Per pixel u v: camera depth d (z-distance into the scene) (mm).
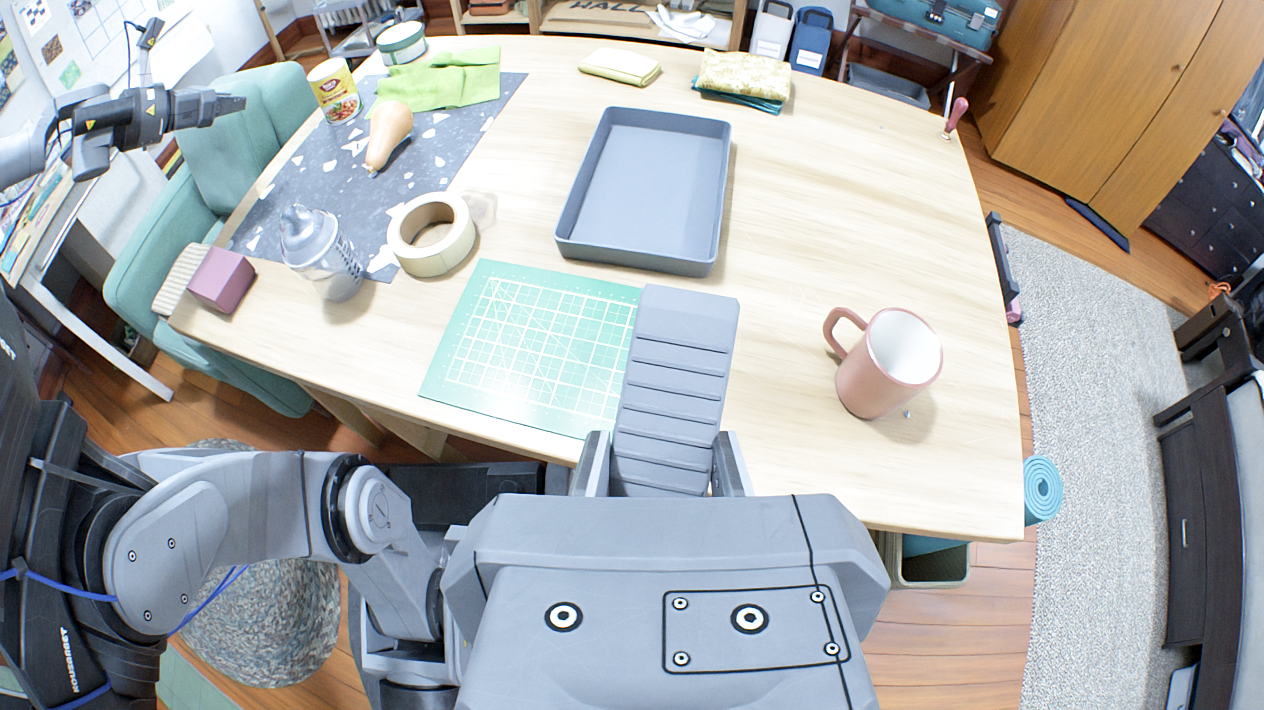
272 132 820
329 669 884
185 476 236
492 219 567
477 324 497
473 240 546
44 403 124
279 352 473
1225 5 495
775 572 103
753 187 610
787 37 1763
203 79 1708
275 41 1939
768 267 550
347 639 929
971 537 424
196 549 225
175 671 751
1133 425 1277
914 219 606
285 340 481
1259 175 1022
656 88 708
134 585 154
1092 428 1268
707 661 82
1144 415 1298
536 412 457
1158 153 1273
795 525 114
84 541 132
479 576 106
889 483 441
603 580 102
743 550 107
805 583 99
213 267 478
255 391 856
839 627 87
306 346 478
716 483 164
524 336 493
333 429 1178
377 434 1129
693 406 185
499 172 607
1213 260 1650
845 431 464
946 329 526
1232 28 537
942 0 1301
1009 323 797
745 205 593
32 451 100
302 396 996
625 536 112
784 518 116
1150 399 1333
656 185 596
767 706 70
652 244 552
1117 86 1186
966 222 615
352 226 559
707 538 111
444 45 787
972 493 436
